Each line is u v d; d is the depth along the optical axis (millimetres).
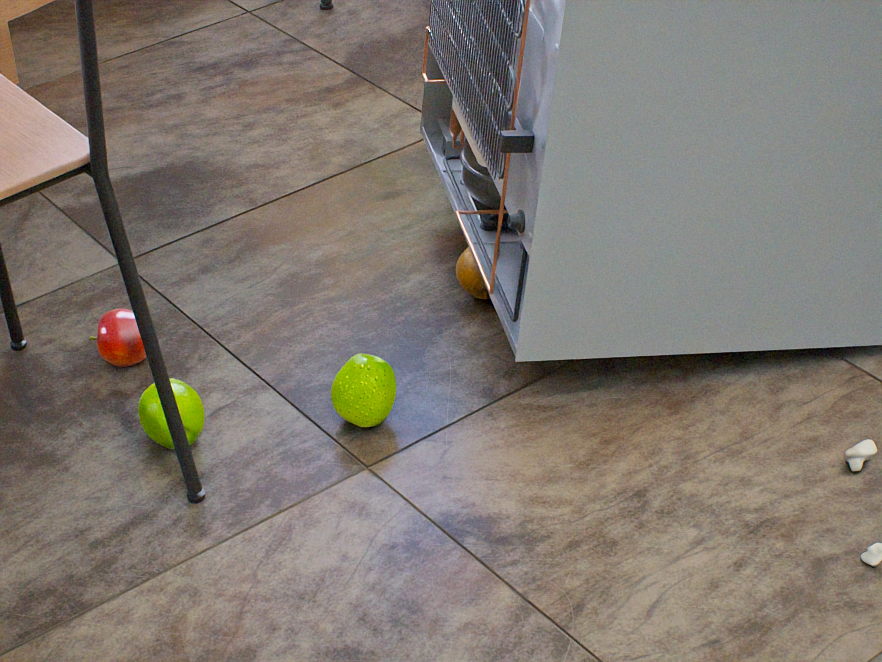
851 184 2040
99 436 2134
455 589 1890
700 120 1945
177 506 2020
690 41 1884
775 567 1899
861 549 1917
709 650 1800
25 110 1887
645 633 1824
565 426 2117
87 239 2516
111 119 2820
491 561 1924
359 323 2314
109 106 2858
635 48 1875
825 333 2164
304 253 2462
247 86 2898
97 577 1925
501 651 1811
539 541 1949
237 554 1949
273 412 2161
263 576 1917
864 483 2009
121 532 1986
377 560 1933
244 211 2564
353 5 3150
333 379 2214
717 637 1815
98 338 2214
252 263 2446
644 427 2110
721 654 1795
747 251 2065
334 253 2459
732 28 1886
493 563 1922
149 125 2797
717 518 1969
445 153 2508
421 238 2484
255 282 2405
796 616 1835
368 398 2080
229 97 2867
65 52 3035
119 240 1837
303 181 2630
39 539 1980
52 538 1981
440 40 2404
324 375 2221
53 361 2268
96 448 2114
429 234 2492
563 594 1877
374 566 1925
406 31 3051
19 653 1831
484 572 1910
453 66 2335
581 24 1845
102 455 2103
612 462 2058
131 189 2630
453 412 2148
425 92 2526
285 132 2760
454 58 2327
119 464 2088
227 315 2341
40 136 1836
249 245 2485
